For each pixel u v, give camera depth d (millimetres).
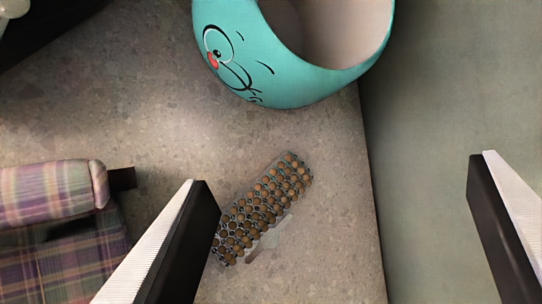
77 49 246
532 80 221
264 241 303
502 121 241
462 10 254
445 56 271
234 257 282
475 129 259
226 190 291
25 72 232
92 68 250
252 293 299
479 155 57
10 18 175
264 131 307
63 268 185
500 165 54
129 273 53
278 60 199
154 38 269
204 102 284
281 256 311
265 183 298
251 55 205
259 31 192
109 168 253
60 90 241
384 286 362
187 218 62
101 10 253
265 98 238
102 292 52
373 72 341
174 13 276
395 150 332
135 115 262
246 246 288
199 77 283
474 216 58
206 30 221
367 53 235
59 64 241
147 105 265
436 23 273
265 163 307
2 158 226
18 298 177
